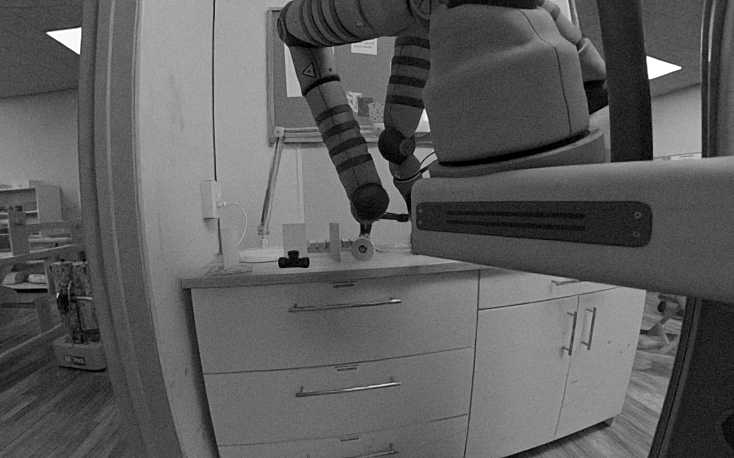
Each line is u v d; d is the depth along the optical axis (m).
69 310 1.472
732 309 0.179
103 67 0.486
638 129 0.289
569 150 0.199
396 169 0.605
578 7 2.152
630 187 0.144
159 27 0.597
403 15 0.271
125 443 1.073
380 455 0.802
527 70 0.193
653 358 1.306
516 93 0.201
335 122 0.544
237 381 0.753
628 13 0.272
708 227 0.113
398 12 0.268
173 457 0.597
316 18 0.395
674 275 0.128
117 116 0.512
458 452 0.893
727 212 0.107
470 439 0.894
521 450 0.941
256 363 0.756
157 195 0.624
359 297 0.780
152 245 0.574
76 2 1.841
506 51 0.197
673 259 0.128
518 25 0.192
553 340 0.901
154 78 0.597
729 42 0.178
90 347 1.582
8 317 1.672
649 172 0.136
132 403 0.560
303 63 0.521
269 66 1.015
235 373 0.751
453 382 0.855
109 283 0.530
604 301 0.924
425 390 0.843
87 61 0.488
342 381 0.799
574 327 0.864
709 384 0.190
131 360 0.551
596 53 0.441
